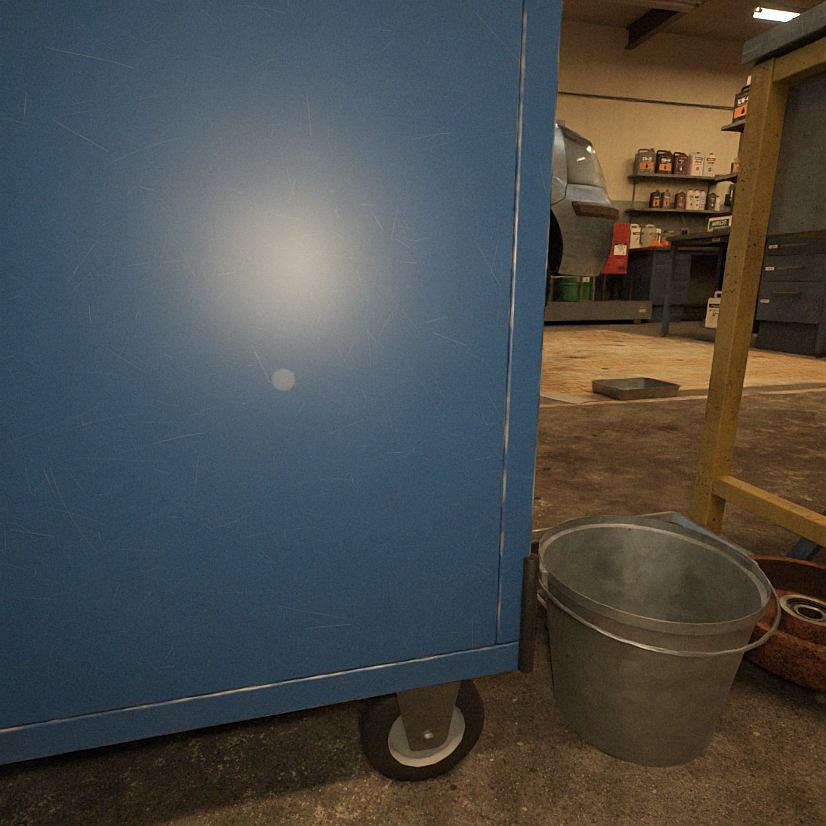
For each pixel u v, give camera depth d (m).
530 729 0.598
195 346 0.340
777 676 0.677
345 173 0.337
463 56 0.337
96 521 0.351
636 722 0.534
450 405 0.391
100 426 0.337
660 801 0.514
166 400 0.343
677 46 6.514
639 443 1.661
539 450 1.591
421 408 0.386
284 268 0.341
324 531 0.391
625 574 0.699
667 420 1.937
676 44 6.505
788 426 1.864
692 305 7.333
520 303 0.385
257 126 0.319
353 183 0.339
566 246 2.462
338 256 0.348
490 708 0.627
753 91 0.864
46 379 0.324
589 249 2.523
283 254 0.339
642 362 3.355
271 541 0.383
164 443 0.349
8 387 0.320
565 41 6.186
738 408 0.972
